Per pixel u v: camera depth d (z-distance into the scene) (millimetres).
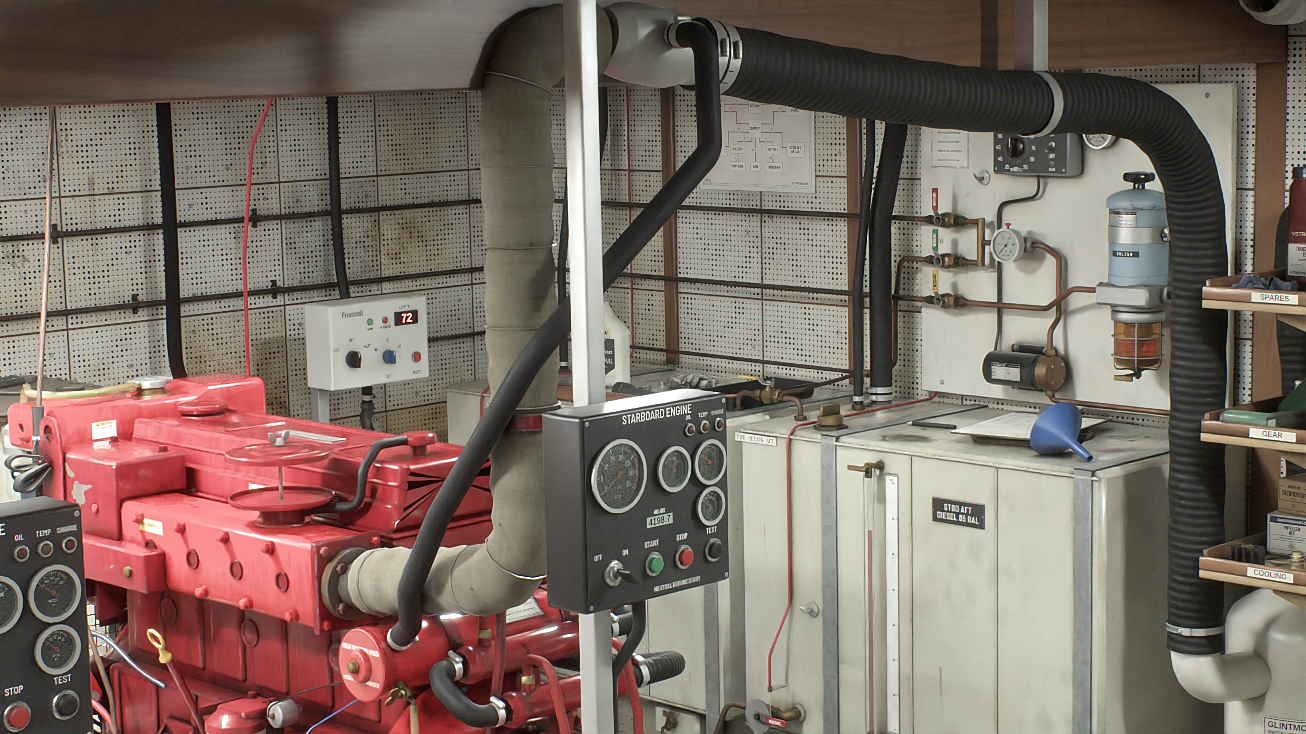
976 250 5154
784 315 5629
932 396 5277
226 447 3950
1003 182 5080
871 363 5248
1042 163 4937
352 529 3680
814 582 4943
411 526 3644
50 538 2343
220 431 3988
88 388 4957
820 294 5539
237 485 3915
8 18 2636
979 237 5077
